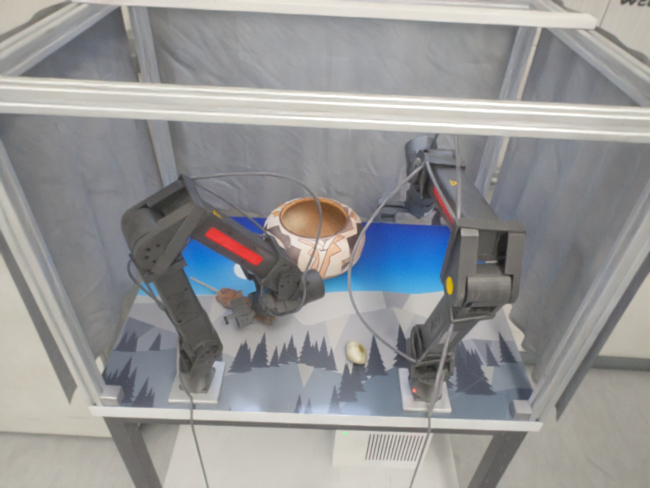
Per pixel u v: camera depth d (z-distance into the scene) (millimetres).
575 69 856
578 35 773
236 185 1314
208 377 886
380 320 1069
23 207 617
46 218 757
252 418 894
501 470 1033
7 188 583
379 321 1066
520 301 1041
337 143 1209
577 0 1113
